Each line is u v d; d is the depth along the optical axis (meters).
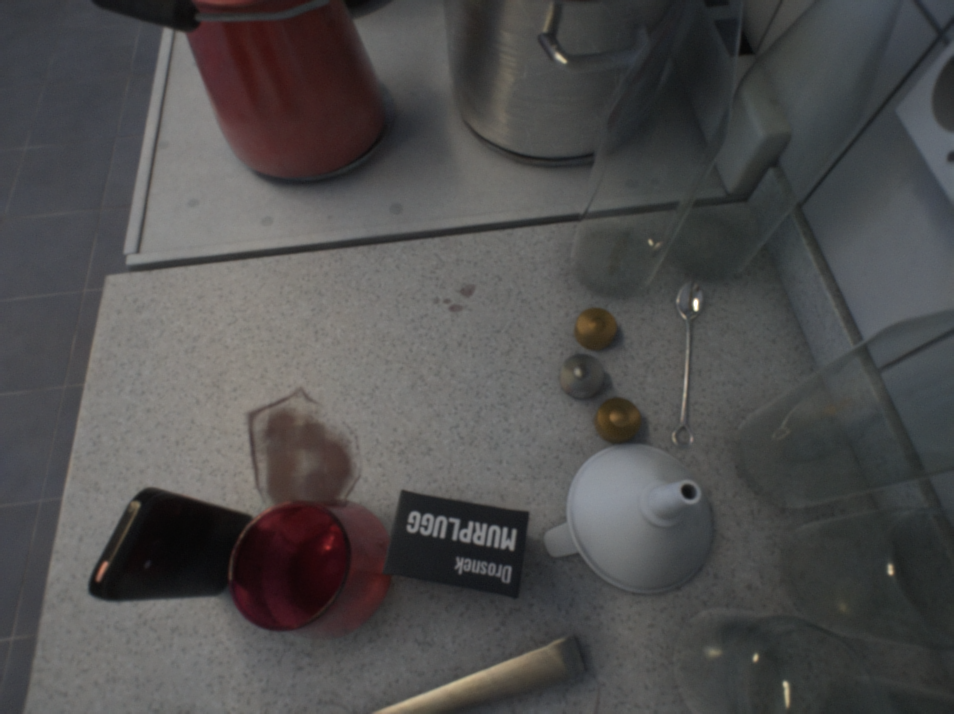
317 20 0.402
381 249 0.478
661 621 0.353
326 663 0.345
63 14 2.022
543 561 0.369
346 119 0.467
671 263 0.468
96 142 1.748
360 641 0.350
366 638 0.351
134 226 0.487
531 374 0.426
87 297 1.505
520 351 0.435
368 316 0.450
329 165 0.489
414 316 0.450
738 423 0.408
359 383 0.425
